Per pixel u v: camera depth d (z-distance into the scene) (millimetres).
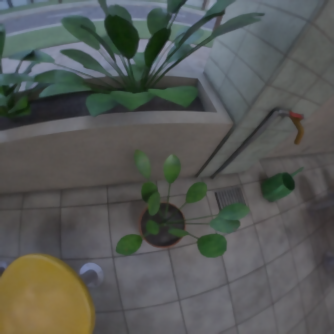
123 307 538
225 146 635
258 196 975
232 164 854
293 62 267
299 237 867
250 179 1031
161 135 513
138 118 450
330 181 1268
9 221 583
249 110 438
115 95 290
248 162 881
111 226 729
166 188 889
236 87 475
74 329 196
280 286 677
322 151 1427
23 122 440
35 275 234
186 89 292
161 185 892
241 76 436
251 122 499
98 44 365
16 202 646
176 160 432
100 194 797
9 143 337
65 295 233
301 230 899
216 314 576
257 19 271
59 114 487
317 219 975
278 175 881
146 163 449
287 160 1229
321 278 713
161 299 591
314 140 1025
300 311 585
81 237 666
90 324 213
